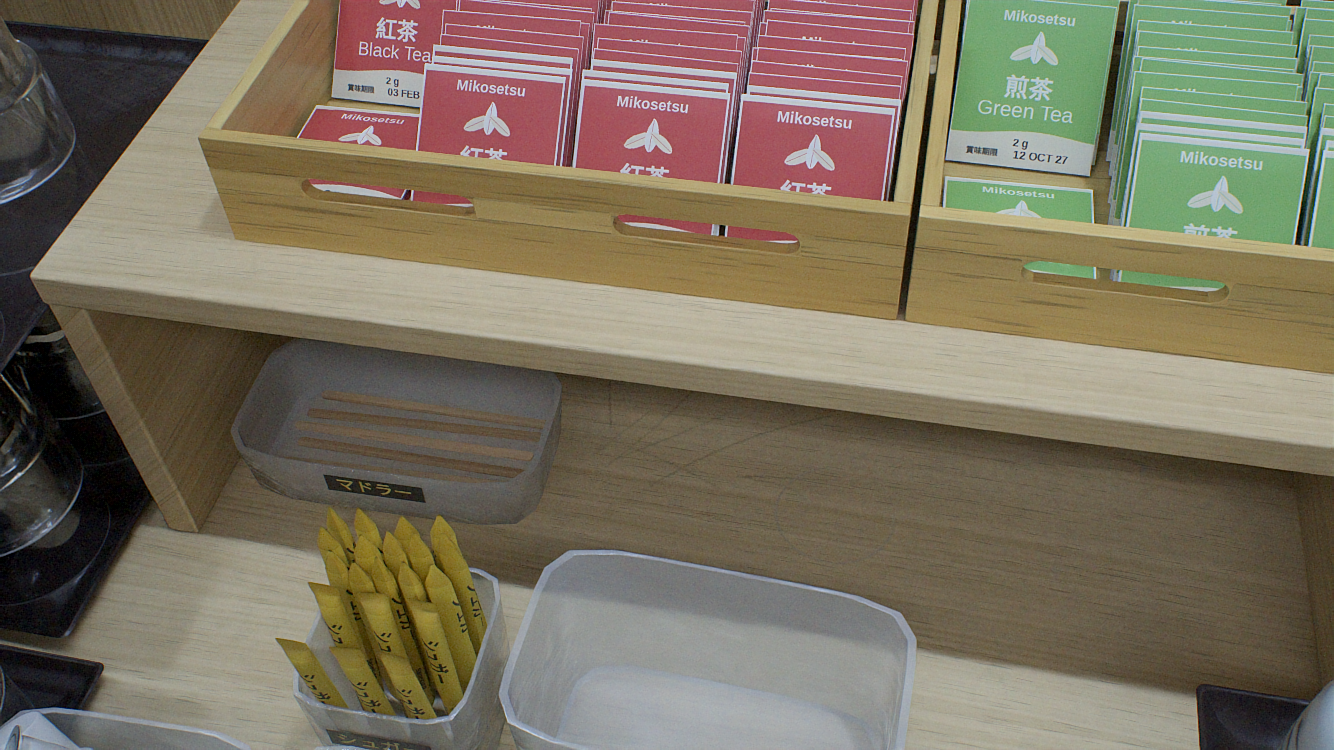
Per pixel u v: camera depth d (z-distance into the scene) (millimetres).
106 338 599
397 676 514
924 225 490
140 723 631
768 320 532
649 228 528
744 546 687
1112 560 673
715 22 563
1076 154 573
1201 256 474
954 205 556
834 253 510
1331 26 544
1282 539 678
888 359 515
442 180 524
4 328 604
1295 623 645
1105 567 671
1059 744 607
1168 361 509
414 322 538
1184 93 520
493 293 548
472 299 546
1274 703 502
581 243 534
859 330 526
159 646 659
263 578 684
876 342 522
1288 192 501
